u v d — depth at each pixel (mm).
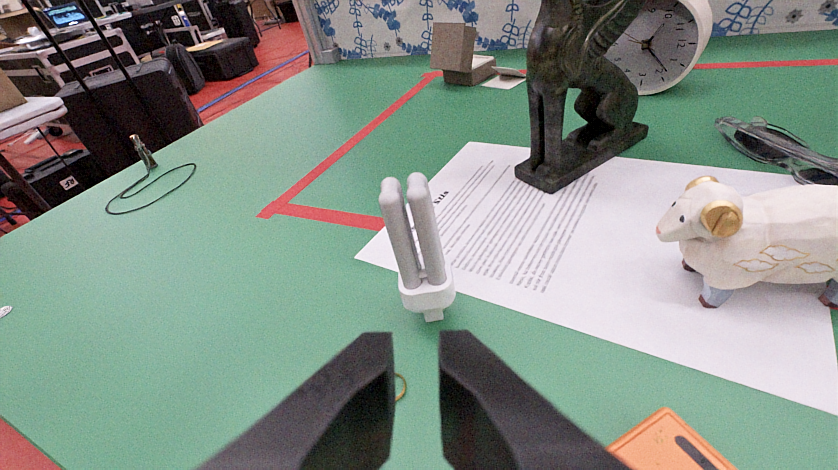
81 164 2098
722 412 189
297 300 302
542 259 289
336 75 790
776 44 520
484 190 374
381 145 494
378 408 95
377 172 441
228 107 3464
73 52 2896
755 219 204
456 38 559
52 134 3676
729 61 505
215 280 340
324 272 323
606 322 239
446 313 267
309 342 268
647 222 300
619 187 340
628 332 231
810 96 402
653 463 167
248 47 4371
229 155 558
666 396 200
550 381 217
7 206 2579
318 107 654
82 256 412
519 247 304
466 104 550
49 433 248
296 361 258
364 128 547
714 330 222
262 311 300
